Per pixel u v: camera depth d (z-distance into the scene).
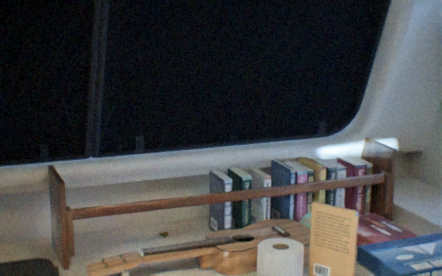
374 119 2.303
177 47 1.977
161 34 1.938
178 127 2.129
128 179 2.092
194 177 2.258
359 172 2.227
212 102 2.123
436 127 2.391
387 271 1.819
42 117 1.954
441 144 2.373
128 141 2.095
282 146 2.263
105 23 1.862
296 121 2.271
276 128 2.260
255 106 2.186
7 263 1.917
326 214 1.805
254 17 2.008
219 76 2.081
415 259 1.858
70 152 2.049
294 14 2.047
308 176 2.168
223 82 2.097
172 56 1.988
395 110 2.308
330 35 2.132
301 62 2.150
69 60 1.887
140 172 2.093
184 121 2.125
